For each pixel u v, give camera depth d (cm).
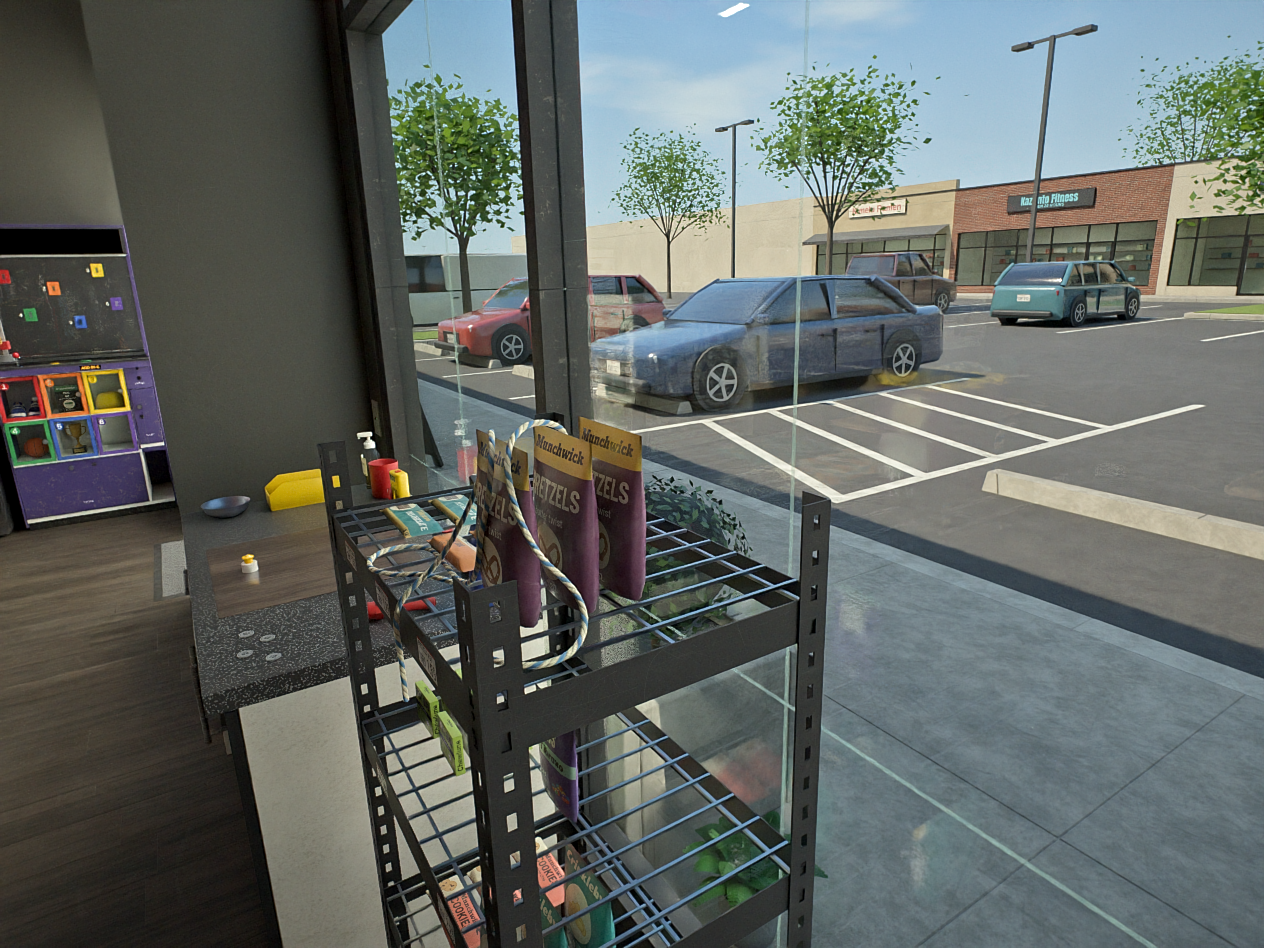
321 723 124.0
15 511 487.5
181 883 193.0
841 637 311.4
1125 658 289.0
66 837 210.2
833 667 288.3
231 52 207.6
